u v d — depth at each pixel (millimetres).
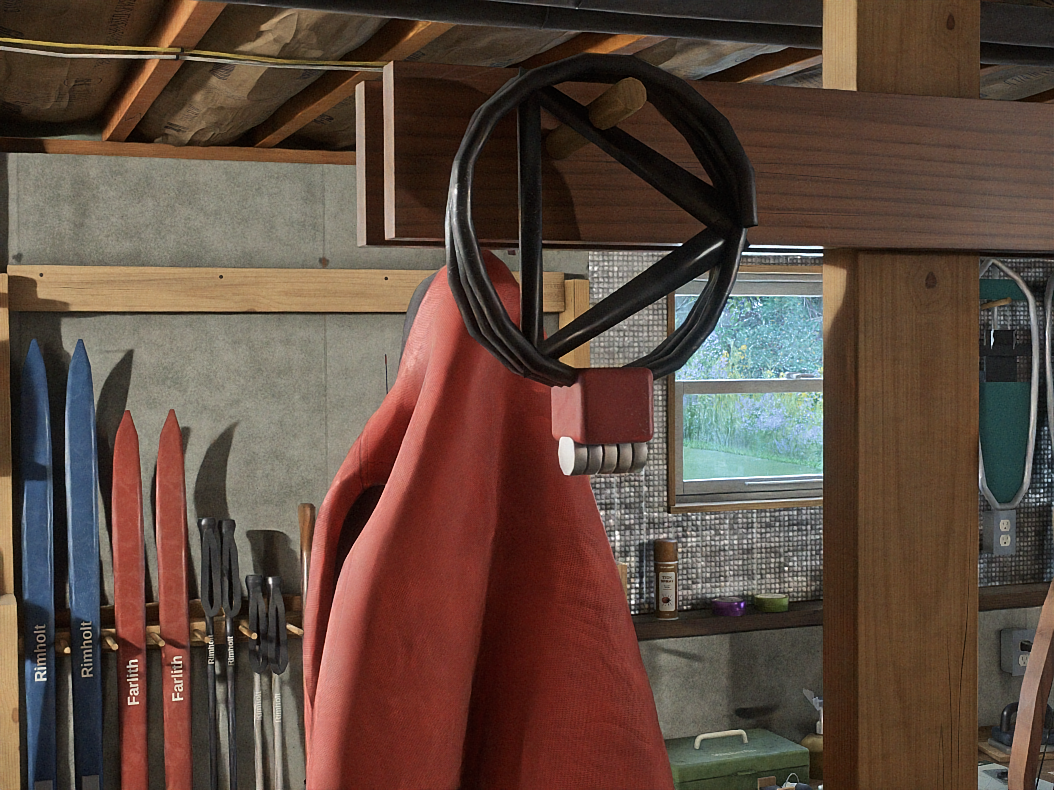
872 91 858
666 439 3514
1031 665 1004
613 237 780
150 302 2921
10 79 2420
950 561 887
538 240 703
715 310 732
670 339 749
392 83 735
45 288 2849
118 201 2934
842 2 865
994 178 867
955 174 857
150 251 2959
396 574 820
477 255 683
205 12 1860
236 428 3030
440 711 829
